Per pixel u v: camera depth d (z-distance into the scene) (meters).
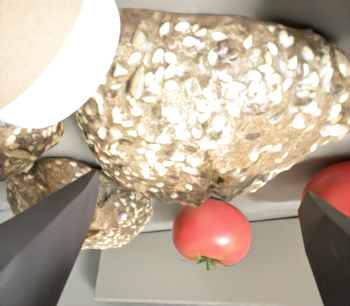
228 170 0.126
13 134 0.146
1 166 0.160
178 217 0.247
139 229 0.261
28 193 0.223
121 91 0.104
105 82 0.104
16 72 0.066
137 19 0.099
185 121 0.105
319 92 0.106
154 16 0.099
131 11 0.101
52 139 0.163
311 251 0.109
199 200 0.135
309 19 0.108
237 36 0.098
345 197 0.165
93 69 0.079
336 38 0.114
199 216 0.235
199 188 0.126
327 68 0.103
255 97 0.101
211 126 0.105
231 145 0.112
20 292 0.074
